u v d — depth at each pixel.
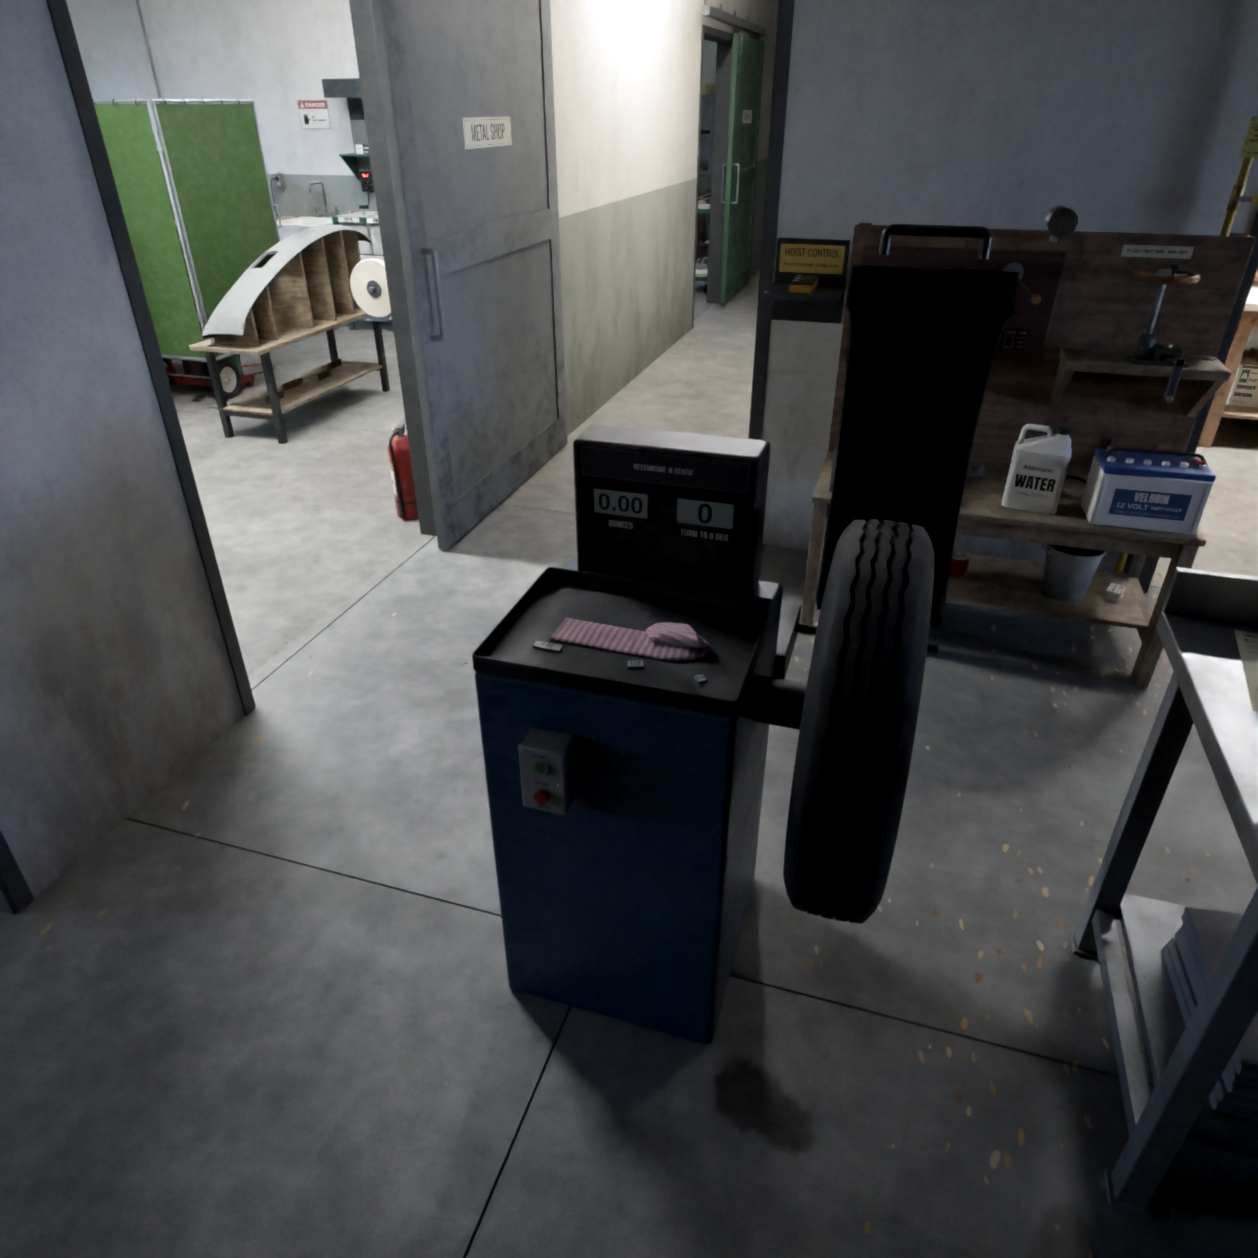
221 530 4.136
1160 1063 1.639
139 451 2.315
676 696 1.428
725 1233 1.549
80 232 2.060
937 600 2.009
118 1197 1.605
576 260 5.008
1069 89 2.858
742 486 1.632
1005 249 2.894
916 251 2.965
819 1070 1.810
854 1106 1.745
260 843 2.375
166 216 5.293
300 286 5.214
